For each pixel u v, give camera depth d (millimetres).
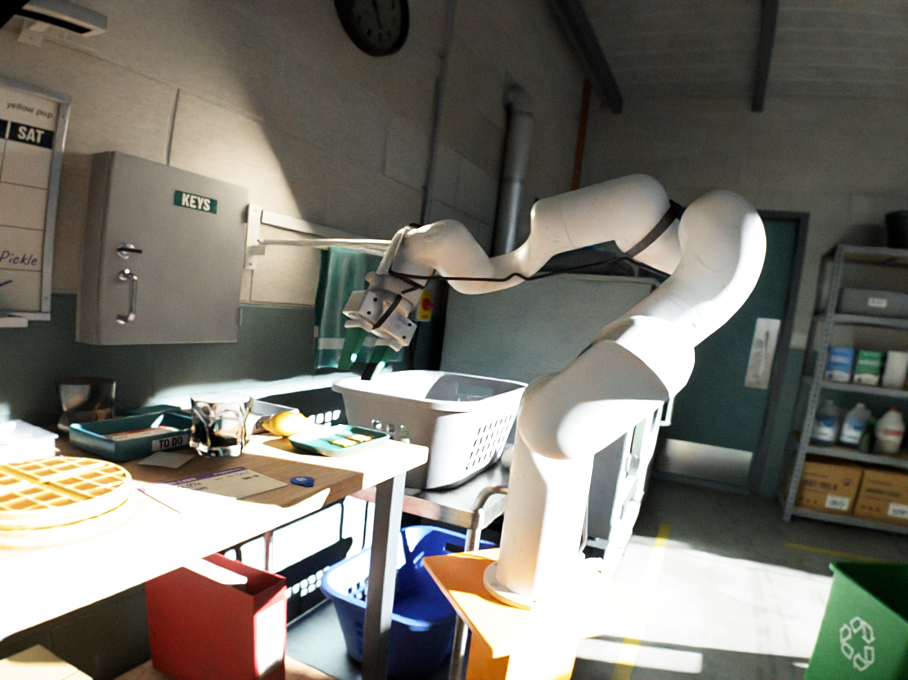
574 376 509
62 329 790
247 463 719
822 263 3075
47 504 430
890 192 2882
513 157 2149
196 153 949
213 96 952
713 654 1581
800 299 3151
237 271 1003
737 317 3402
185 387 1028
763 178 3169
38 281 731
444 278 745
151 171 802
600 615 598
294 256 1238
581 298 1625
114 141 803
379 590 902
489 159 2097
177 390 1012
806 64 2618
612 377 498
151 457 682
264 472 690
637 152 3468
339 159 1314
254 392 1198
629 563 2227
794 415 3213
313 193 1256
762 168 3165
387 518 881
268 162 1112
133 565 424
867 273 2981
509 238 2195
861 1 1909
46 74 672
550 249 692
